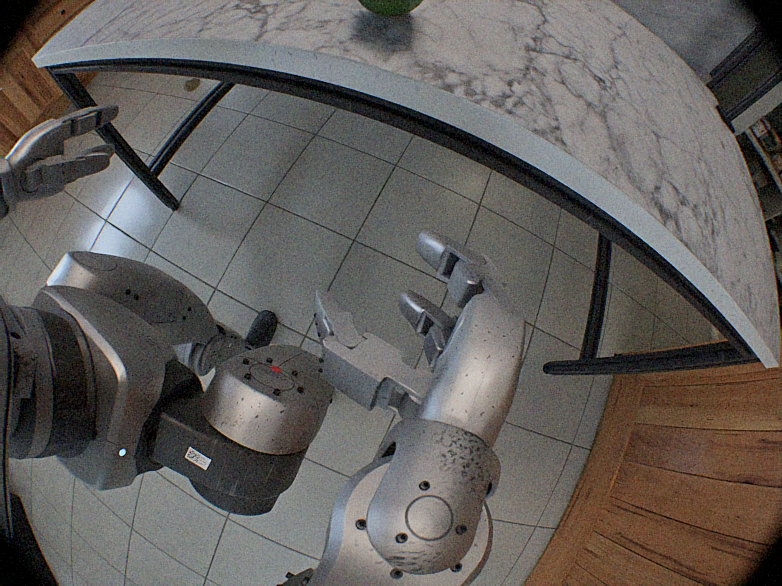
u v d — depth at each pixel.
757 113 0.446
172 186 0.923
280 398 0.192
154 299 0.281
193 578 0.604
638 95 0.243
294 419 0.191
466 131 0.211
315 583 0.056
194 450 0.152
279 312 0.880
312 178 0.995
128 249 0.848
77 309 0.122
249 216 0.935
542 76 0.208
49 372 0.080
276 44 0.179
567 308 1.009
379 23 0.198
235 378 0.187
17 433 0.059
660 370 0.485
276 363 0.239
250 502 0.172
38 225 0.784
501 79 0.196
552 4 0.282
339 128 1.059
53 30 0.456
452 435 0.101
